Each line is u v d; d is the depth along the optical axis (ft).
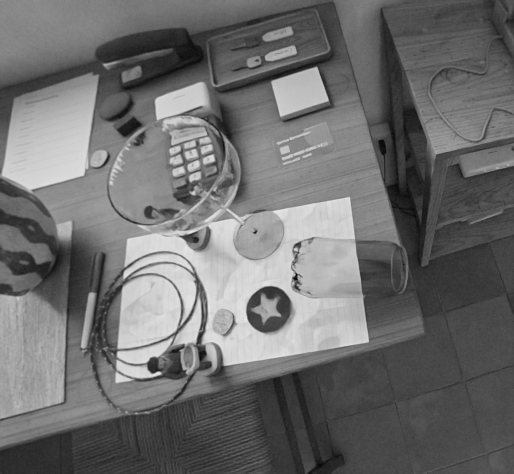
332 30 1.603
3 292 0.953
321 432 3.229
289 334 1.145
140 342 1.132
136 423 1.870
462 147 1.494
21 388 1.072
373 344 1.137
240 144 1.390
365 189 1.318
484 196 2.503
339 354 1.126
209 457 1.822
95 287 1.173
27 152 1.388
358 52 2.098
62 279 1.199
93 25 1.452
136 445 1.836
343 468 3.126
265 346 1.132
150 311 1.167
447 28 1.738
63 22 1.396
